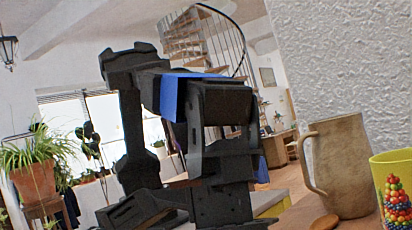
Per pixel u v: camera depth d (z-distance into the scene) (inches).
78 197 192.68
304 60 29.78
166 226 29.16
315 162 22.58
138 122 27.17
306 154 32.76
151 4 180.63
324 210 25.42
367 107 27.33
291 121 380.12
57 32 153.59
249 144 11.93
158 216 11.69
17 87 170.70
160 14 199.88
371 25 24.81
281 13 29.62
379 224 19.51
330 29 27.20
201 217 10.95
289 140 323.90
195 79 11.82
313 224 21.65
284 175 263.46
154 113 13.07
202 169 11.04
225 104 10.97
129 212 11.14
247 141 11.16
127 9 178.91
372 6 24.21
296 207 28.41
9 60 120.70
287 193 32.02
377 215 21.03
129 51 21.76
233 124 11.39
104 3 135.13
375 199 21.40
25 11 144.31
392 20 23.58
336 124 20.49
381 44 24.81
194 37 268.06
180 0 184.94
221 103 10.91
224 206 10.82
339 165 20.89
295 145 322.18
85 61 200.51
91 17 145.49
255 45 338.58
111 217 11.26
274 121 352.04
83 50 199.82
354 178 20.60
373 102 26.84
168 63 20.42
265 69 348.88
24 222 170.09
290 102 378.20
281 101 367.14
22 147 171.26
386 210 13.76
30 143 166.40
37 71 178.84
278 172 284.30
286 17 29.45
